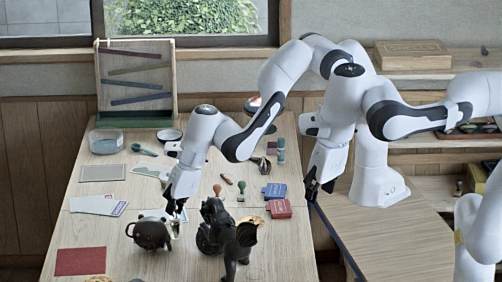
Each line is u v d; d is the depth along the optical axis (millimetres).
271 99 2753
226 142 2739
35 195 3948
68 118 3790
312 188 2226
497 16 3636
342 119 2120
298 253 2841
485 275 2421
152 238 2800
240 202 3127
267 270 2759
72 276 2734
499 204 2315
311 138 3856
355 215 3130
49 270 2762
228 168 3348
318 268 4096
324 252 4104
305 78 3740
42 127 3805
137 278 2696
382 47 3526
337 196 3249
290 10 3600
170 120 3615
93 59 3671
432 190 3825
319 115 2164
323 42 2846
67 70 3700
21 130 3809
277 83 2772
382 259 2886
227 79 3734
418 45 3546
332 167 2205
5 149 3848
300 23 3635
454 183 3877
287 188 3211
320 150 2172
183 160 2773
